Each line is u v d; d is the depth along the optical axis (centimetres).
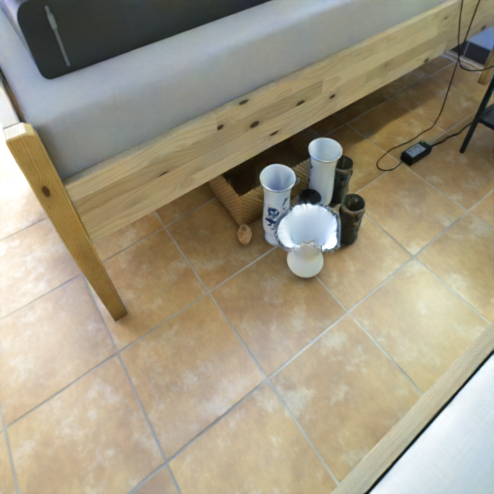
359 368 100.4
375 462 45.2
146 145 84.4
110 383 99.9
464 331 105.8
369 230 129.4
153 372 101.4
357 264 121.0
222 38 87.9
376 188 141.8
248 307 112.7
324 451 88.6
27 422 94.4
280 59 97.1
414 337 105.2
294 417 93.5
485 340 54.2
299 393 96.9
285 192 108.3
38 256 126.8
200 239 129.3
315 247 104.7
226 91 92.2
